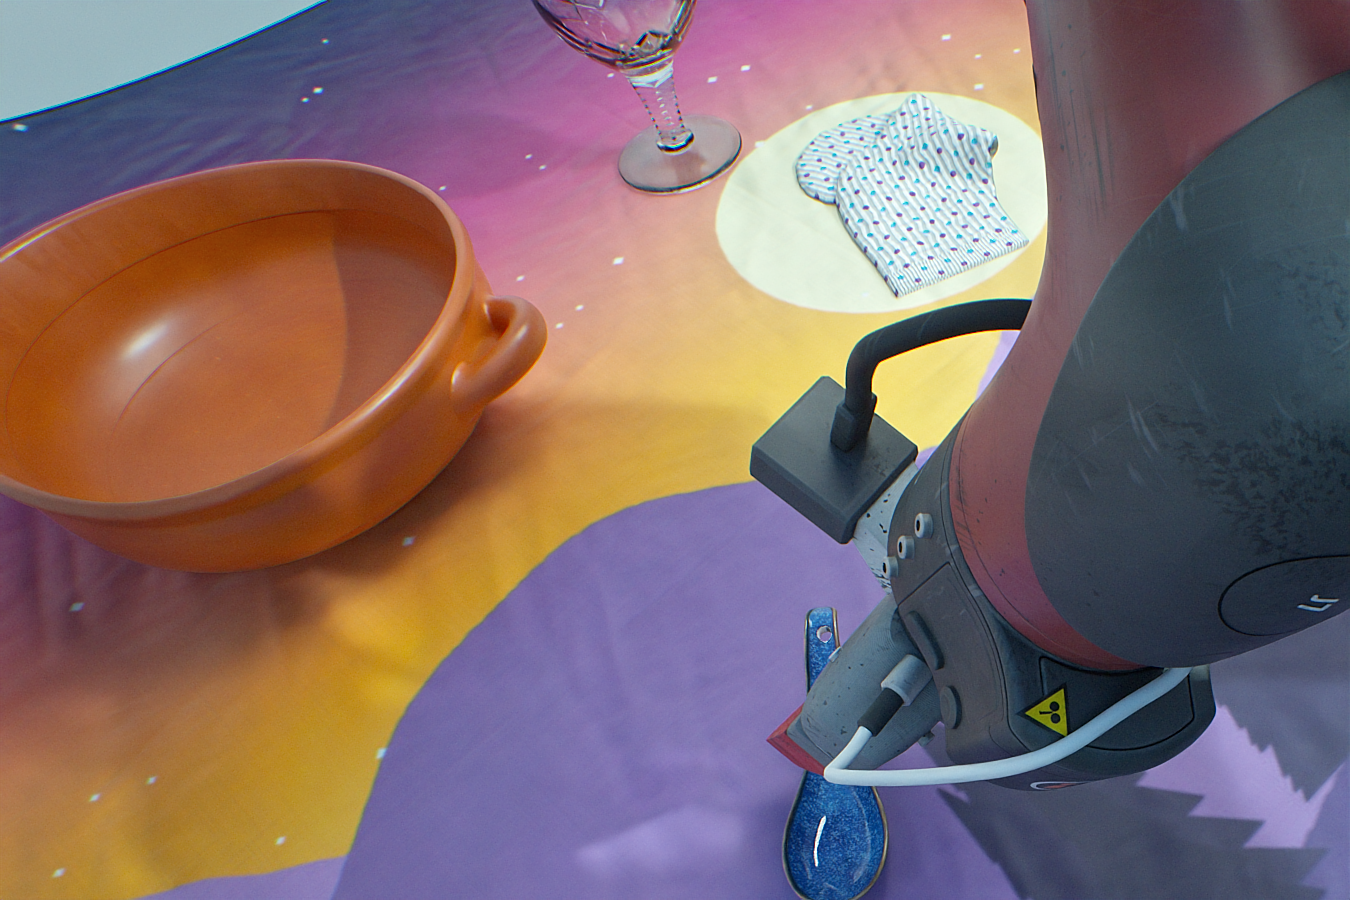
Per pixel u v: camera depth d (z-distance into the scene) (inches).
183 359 26.76
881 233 28.31
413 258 26.86
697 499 25.16
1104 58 8.21
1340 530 8.05
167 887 21.77
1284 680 22.05
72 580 25.48
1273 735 21.54
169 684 23.98
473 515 25.43
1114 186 8.13
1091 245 8.37
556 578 24.45
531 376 27.29
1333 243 7.19
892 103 31.06
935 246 28.03
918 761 21.83
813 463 13.46
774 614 23.63
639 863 21.28
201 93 33.43
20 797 22.94
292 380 27.14
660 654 23.37
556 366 27.37
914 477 12.74
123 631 24.72
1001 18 32.54
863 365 12.22
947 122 29.21
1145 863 20.55
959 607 11.60
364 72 33.67
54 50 32.60
